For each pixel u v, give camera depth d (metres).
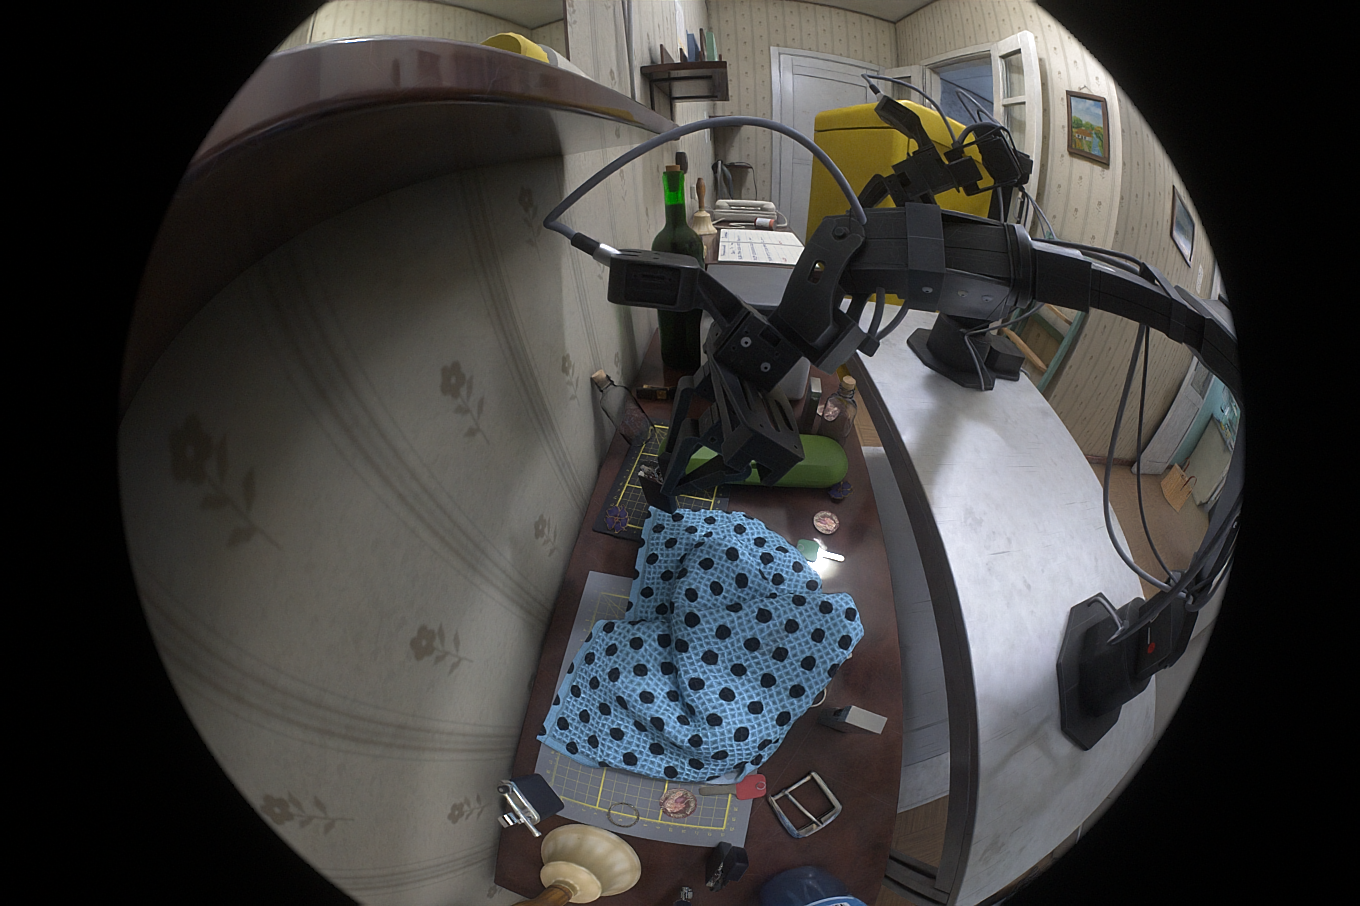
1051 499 0.300
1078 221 0.487
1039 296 0.093
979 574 0.260
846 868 0.094
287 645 0.053
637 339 0.563
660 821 0.152
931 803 0.360
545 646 0.265
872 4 0.706
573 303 0.318
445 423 0.168
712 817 0.153
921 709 0.428
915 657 0.510
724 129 2.076
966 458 0.371
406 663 0.120
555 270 0.272
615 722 0.205
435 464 0.161
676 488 0.257
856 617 0.230
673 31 0.487
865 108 0.772
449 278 0.153
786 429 0.184
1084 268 0.065
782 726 0.184
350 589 0.097
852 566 0.305
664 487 0.258
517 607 0.242
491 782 0.154
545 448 0.291
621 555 0.332
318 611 0.076
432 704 0.130
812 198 1.480
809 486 0.362
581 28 0.168
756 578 0.266
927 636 0.536
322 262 0.072
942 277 0.125
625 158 0.135
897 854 0.143
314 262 0.068
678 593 0.258
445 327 0.158
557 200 0.249
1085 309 0.074
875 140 0.806
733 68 1.633
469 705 0.162
